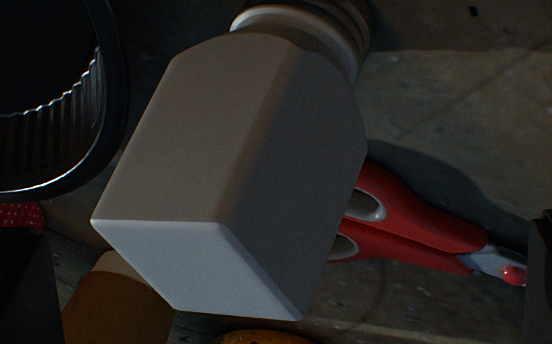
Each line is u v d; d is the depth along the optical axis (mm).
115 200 264
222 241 245
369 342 503
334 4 289
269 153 253
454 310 442
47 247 159
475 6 285
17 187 427
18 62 398
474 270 406
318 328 511
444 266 390
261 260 251
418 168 363
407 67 319
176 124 270
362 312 477
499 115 321
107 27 303
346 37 289
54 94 410
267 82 262
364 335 498
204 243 249
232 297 270
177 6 336
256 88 263
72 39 372
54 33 373
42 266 156
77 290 506
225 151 254
